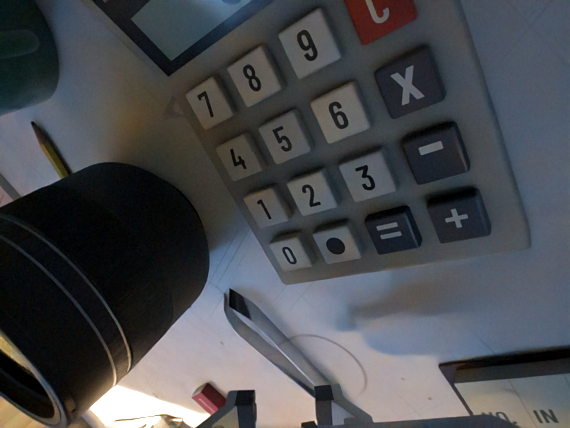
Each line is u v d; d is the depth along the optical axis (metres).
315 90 0.145
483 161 0.132
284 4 0.133
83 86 0.227
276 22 0.138
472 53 0.118
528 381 0.180
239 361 0.308
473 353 0.201
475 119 0.126
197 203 0.236
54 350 0.142
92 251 0.161
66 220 0.163
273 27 0.139
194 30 0.147
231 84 0.159
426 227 0.155
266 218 0.182
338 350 0.247
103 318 0.158
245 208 0.193
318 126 0.152
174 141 0.218
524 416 0.192
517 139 0.141
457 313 0.192
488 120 0.125
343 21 0.128
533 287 0.167
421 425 0.158
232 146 0.169
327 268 0.190
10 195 0.324
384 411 0.259
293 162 0.166
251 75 0.148
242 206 0.193
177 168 0.228
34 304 0.140
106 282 0.160
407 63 0.121
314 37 0.130
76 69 0.223
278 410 0.321
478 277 0.177
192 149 0.215
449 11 0.113
